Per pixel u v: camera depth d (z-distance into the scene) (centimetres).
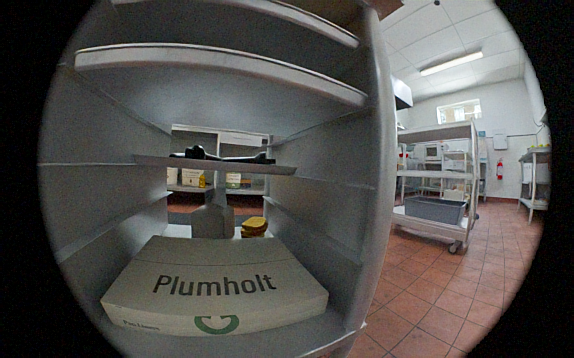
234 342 15.7
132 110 23.5
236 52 14.7
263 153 48.2
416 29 163.2
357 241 25.1
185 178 157.8
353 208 27.1
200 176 158.7
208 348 13.0
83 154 12.4
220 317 16.8
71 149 9.5
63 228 6.7
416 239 97.8
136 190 31.9
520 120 128.1
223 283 25.1
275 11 17.3
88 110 12.2
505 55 95.2
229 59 14.9
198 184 165.7
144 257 24.5
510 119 153.2
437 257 66.3
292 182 52.2
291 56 28.0
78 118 10.2
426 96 361.5
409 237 103.6
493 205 161.0
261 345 16.1
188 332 14.2
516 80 116.5
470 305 23.9
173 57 12.4
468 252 59.8
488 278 30.9
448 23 121.2
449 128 76.0
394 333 27.2
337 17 28.8
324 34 21.2
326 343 16.9
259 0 15.9
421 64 243.0
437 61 214.6
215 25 18.6
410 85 333.4
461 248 67.6
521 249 31.5
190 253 33.0
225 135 164.3
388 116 20.5
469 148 263.1
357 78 27.6
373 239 20.4
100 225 15.8
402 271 61.5
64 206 7.7
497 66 130.9
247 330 18.4
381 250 19.8
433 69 235.3
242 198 236.0
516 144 143.8
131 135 28.0
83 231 10.9
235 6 15.4
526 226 50.6
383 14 24.5
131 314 10.4
